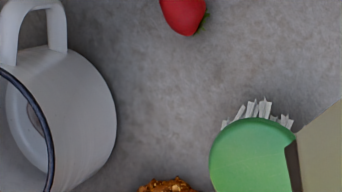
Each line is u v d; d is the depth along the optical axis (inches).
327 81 15.00
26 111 17.05
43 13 16.27
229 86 15.62
